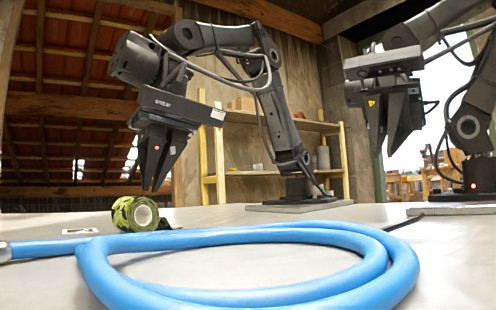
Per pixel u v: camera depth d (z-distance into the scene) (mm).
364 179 2258
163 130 397
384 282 108
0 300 115
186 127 425
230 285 167
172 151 408
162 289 120
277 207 641
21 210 2272
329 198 664
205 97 1809
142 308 95
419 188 9105
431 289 122
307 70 2447
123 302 98
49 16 1717
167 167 416
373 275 133
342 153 2187
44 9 1612
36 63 1948
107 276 112
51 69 2198
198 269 206
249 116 1737
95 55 2201
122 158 3864
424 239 230
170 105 356
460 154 3869
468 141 360
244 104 1712
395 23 2116
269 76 542
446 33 391
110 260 229
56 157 3328
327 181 2324
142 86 348
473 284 114
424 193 4086
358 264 139
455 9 377
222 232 297
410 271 121
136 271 198
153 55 405
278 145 700
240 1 1945
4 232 345
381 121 387
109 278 110
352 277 126
